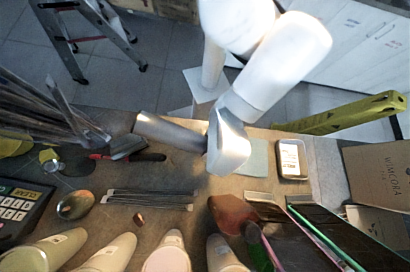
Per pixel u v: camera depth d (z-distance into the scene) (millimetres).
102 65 1403
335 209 467
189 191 396
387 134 1844
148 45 1557
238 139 194
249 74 171
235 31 142
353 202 485
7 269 223
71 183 358
